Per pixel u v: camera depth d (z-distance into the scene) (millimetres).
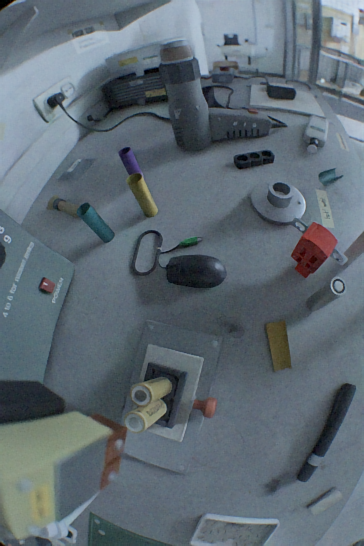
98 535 110
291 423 169
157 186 317
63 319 257
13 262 164
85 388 217
